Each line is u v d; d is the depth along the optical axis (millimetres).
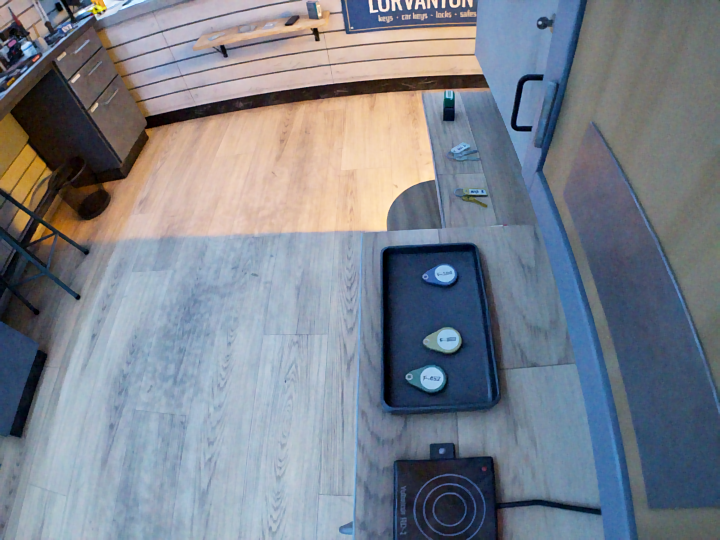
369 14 1718
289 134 2016
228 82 2068
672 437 138
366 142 1885
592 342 226
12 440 1211
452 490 311
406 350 406
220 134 2128
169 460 1134
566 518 290
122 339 1426
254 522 1004
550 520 292
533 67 484
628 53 158
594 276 224
